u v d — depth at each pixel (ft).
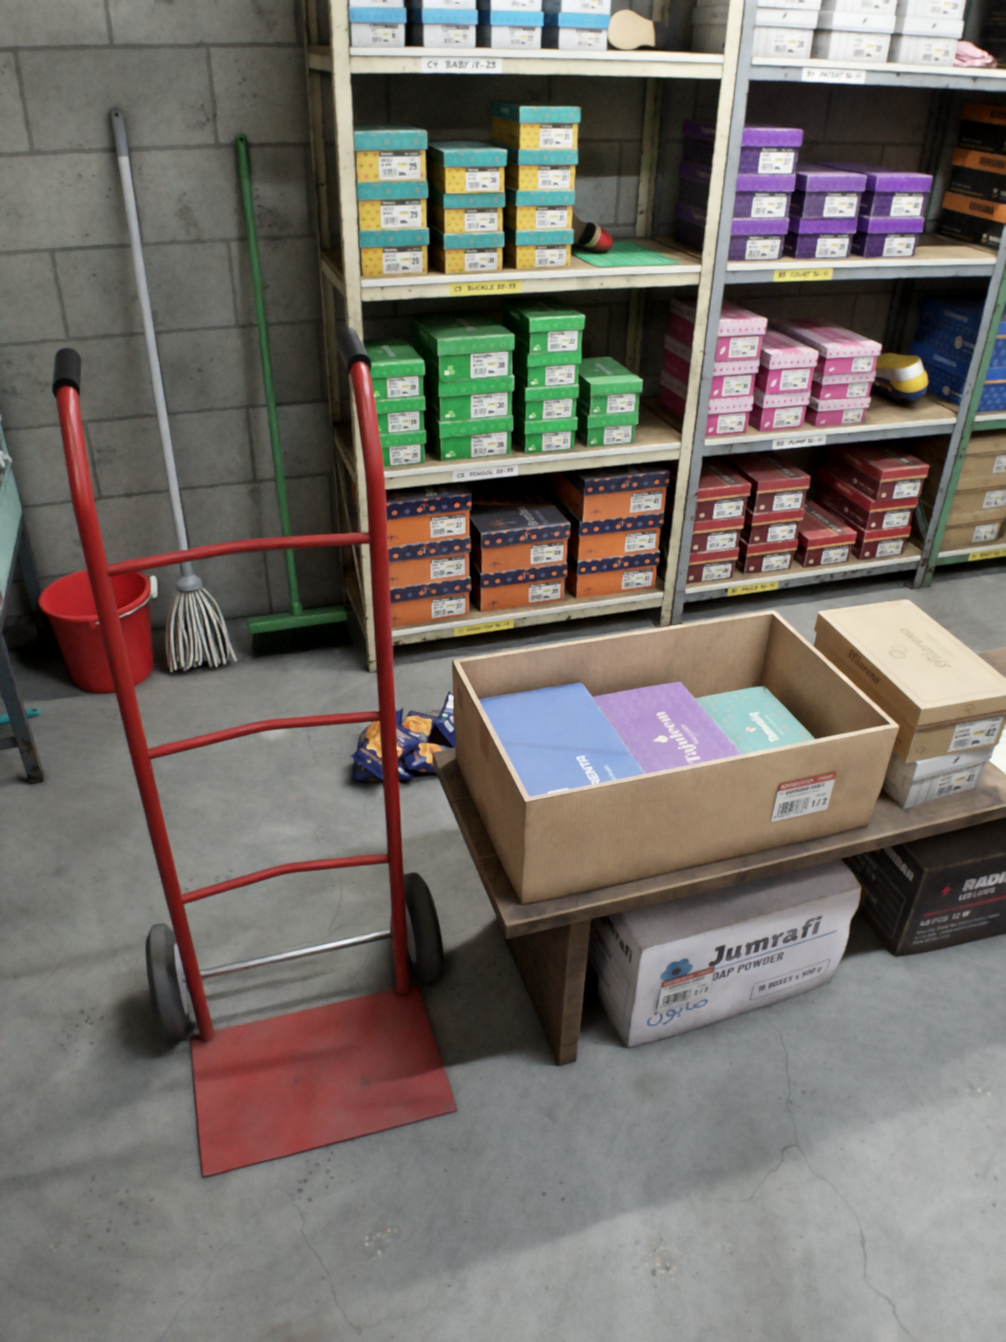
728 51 6.986
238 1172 4.989
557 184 7.234
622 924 5.380
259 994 5.934
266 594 9.602
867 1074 5.541
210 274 7.932
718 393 8.549
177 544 9.055
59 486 8.444
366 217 6.951
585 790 4.480
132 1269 4.558
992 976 6.135
